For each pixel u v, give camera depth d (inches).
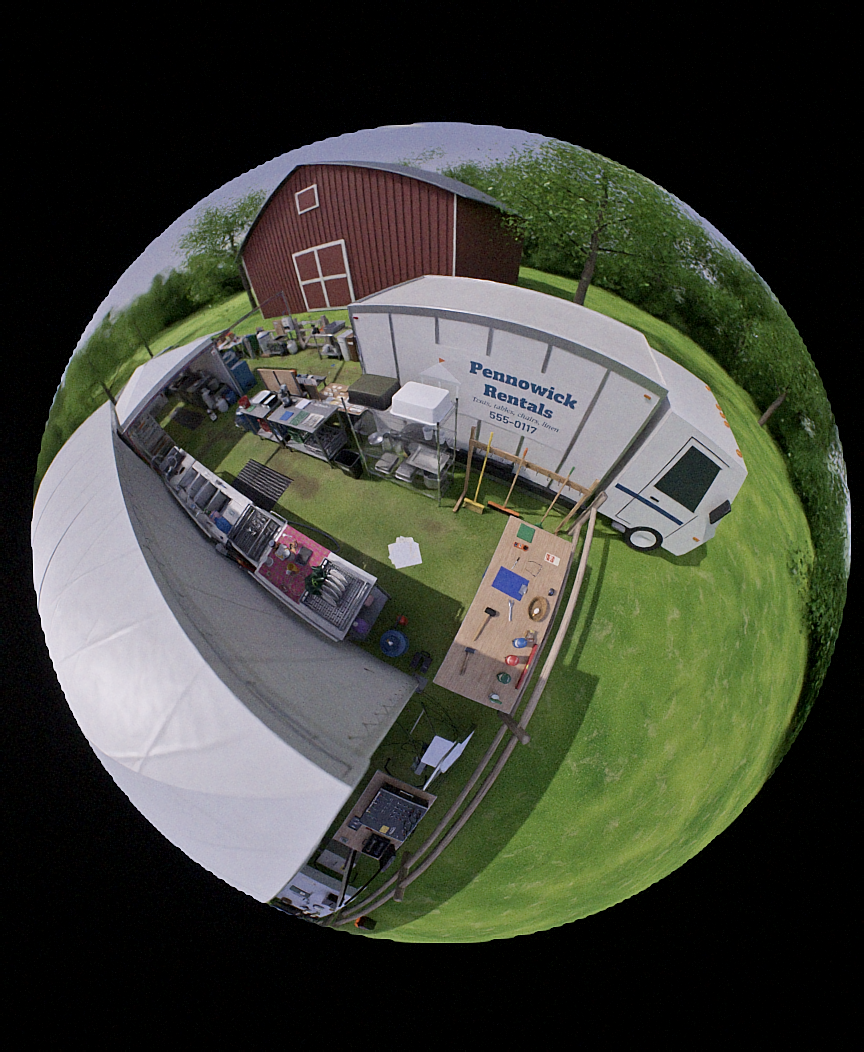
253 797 12.94
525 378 85.15
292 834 12.29
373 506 143.76
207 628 29.75
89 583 18.22
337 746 24.38
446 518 140.27
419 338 88.22
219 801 10.59
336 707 36.14
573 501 128.54
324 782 17.13
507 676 74.76
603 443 91.02
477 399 105.18
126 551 26.87
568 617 87.52
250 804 12.31
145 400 102.39
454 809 67.47
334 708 35.30
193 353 125.65
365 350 103.37
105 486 35.31
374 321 86.53
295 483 152.18
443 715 98.88
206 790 10.57
